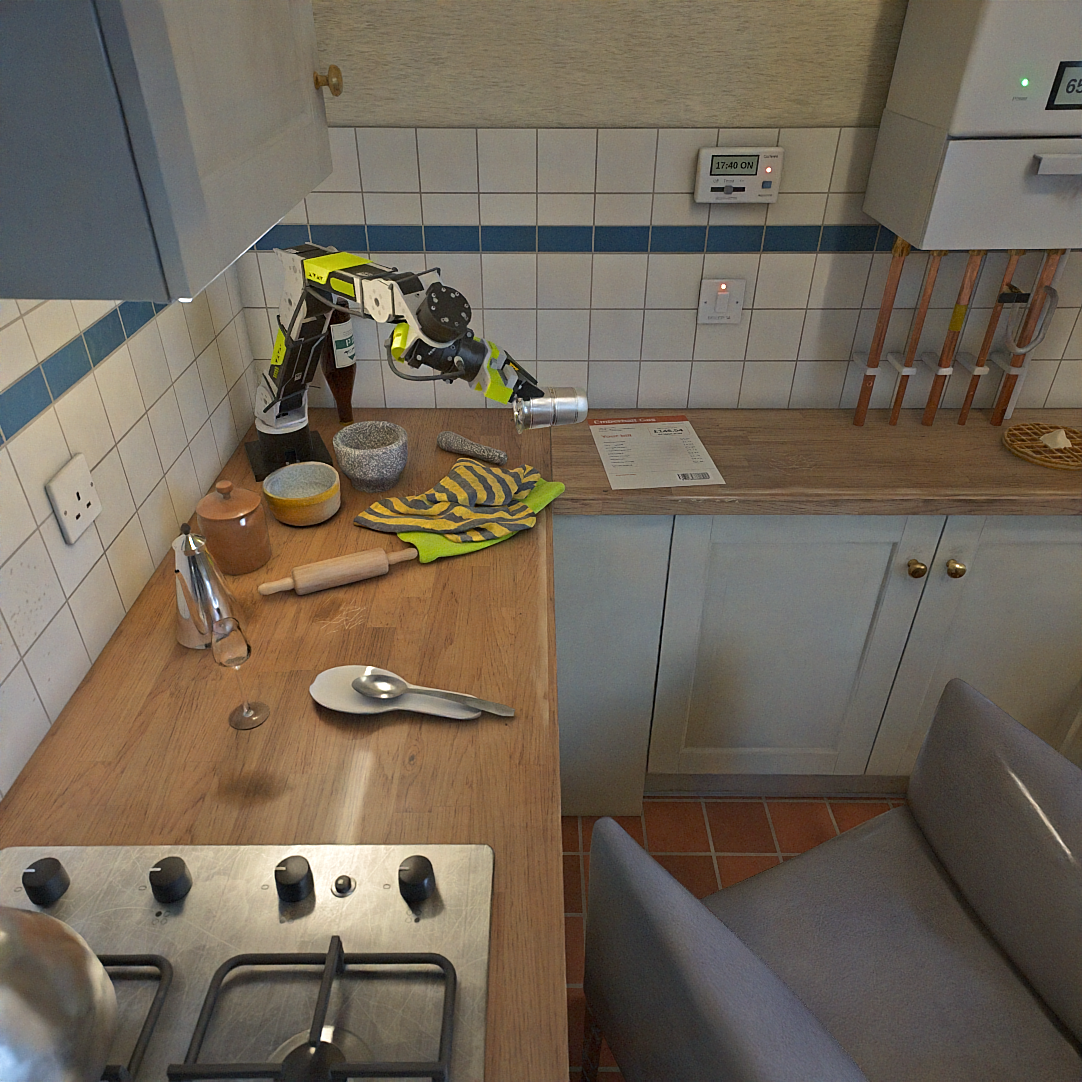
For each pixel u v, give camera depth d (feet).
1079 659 5.680
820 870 4.438
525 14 4.610
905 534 5.118
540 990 2.462
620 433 5.542
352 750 3.230
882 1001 3.774
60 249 2.101
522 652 3.708
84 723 3.351
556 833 2.914
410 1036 2.337
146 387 4.127
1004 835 4.000
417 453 5.303
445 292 3.469
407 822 2.952
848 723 6.018
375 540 4.462
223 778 3.117
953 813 4.300
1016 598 5.395
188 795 3.052
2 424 3.022
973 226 4.286
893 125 4.693
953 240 4.324
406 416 5.763
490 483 4.611
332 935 2.438
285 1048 2.302
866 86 4.804
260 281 5.387
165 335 4.338
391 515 4.614
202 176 2.269
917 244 4.385
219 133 2.408
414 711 3.341
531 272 5.352
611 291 5.419
